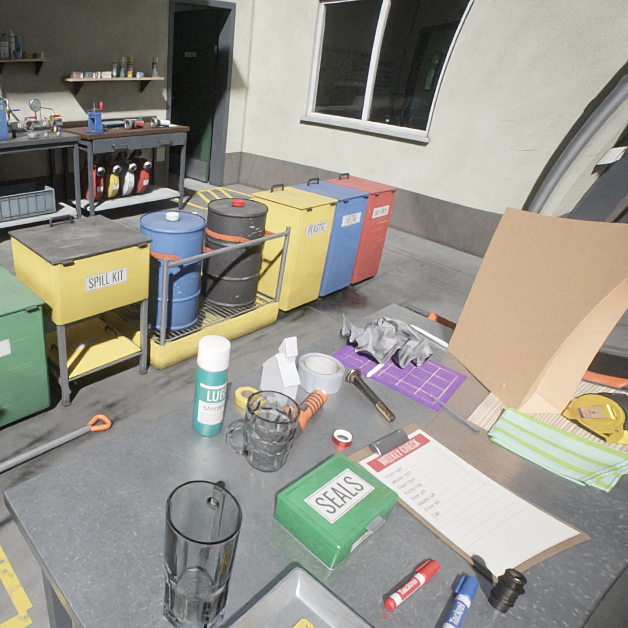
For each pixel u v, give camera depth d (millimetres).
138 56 5222
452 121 4393
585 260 977
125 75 5224
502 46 4044
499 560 744
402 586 695
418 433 1013
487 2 4082
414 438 999
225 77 6086
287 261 3163
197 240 2590
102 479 904
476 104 4217
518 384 1072
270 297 3212
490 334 1168
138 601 699
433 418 1066
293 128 5921
